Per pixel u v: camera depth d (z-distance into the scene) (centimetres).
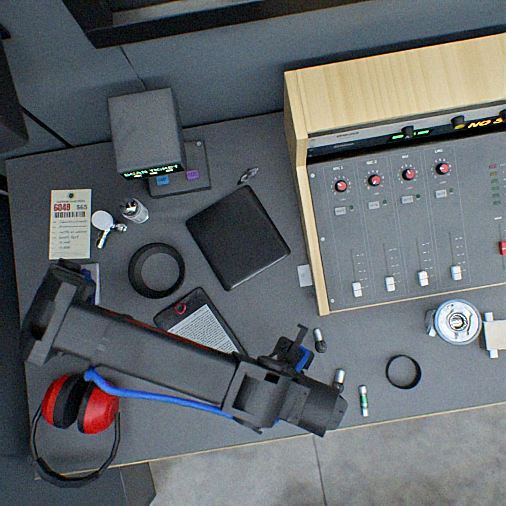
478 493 152.3
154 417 85.5
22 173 92.7
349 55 78.1
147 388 86.2
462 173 80.9
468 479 152.9
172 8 59.8
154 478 156.8
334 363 85.5
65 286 45.6
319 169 80.8
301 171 80.5
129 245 89.9
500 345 81.9
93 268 88.6
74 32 61.1
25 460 91.9
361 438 155.9
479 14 72.5
